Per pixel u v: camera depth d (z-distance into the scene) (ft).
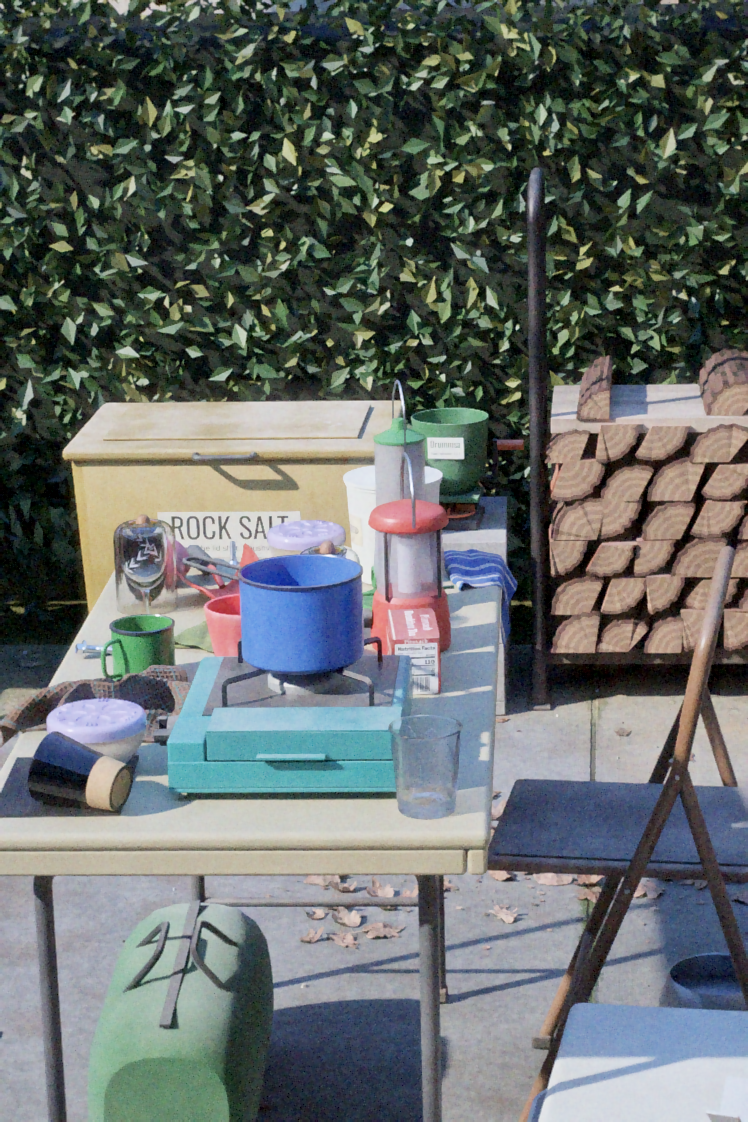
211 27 19.696
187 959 12.668
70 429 20.064
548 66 19.106
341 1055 13.391
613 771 17.324
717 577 11.947
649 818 12.303
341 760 10.131
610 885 13.093
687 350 19.819
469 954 14.558
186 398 20.301
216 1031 12.016
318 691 10.622
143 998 12.257
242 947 12.931
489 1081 13.069
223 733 10.092
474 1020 13.746
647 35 19.023
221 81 19.312
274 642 10.476
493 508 19.062
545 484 19.265
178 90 19.362
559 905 15.188
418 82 19.286
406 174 19.711
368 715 10.215
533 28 19.244
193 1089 11.923
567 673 19.363
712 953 14.024
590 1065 10.781
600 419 18.038
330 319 19.854
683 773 11.458
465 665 11.765
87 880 15.741
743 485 18.048
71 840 9.892
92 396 20.148
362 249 19.886
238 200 19.561
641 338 19.632
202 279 20.047
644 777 17.199
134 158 19.530
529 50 18.993
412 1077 13.133
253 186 19.829
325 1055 13.396
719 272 19.493
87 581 18.477
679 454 18.246
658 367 19.935
